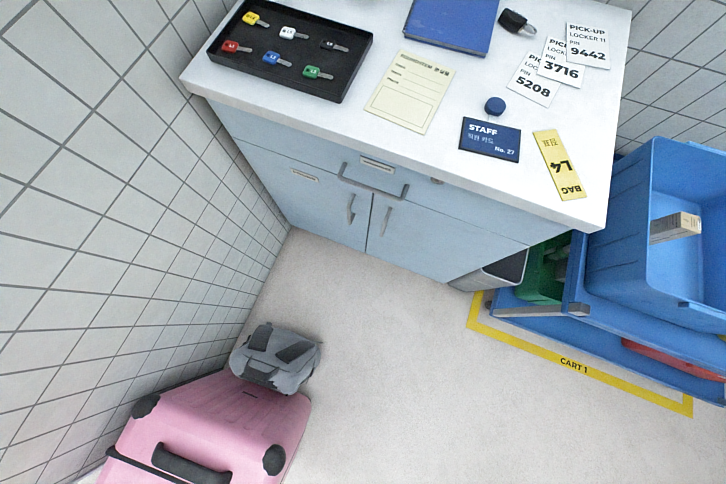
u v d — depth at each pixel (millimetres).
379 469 1045
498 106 446
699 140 712
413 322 1210
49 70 327
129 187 469
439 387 1136
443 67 480
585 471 1065
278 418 768
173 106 493
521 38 509
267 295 1227
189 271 704
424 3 513
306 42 485
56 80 335
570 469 1065
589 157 435
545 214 423
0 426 415
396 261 1118
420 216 649
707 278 713
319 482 1028
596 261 697
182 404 664
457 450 1071
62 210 389
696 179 723
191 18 467
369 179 578
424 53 491
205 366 977
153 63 434
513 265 958
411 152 427
